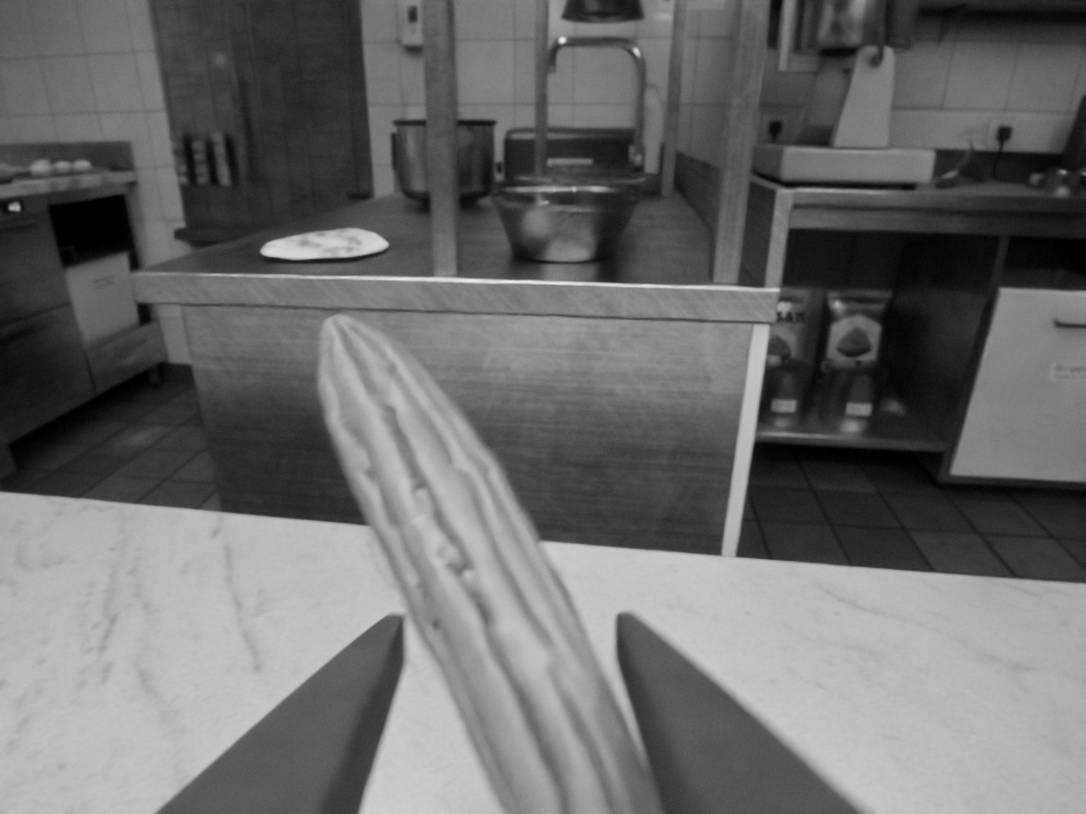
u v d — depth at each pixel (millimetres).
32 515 610
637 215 1161
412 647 458
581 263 752
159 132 2529
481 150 1243
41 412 2242
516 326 691
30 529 589
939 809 343
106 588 513
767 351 2307
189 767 368
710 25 2160
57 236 2718
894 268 2384
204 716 401
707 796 93
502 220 774
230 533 585
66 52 2452
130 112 2512
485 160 1258
